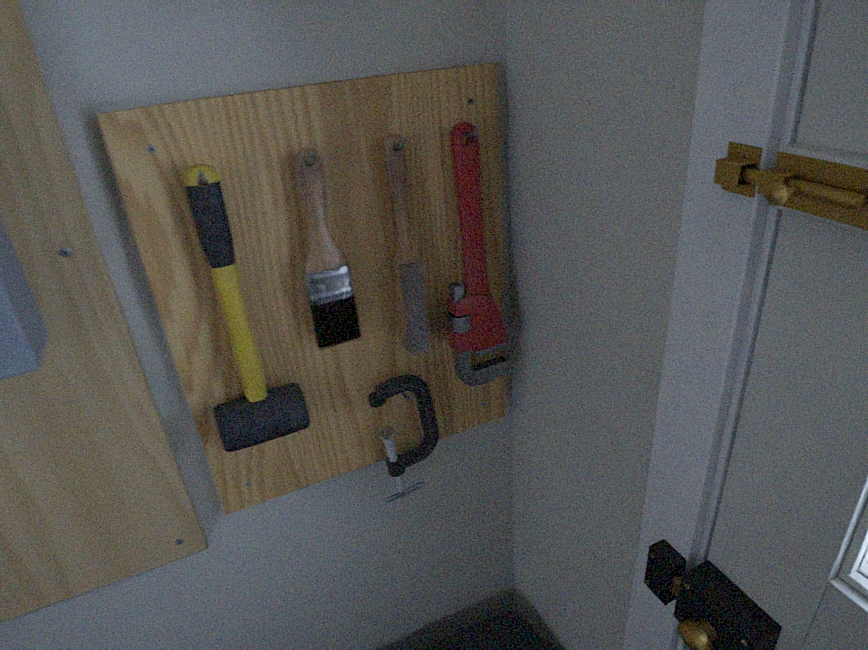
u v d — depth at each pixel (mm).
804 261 416
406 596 1009
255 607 872
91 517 682
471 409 864
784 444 472
